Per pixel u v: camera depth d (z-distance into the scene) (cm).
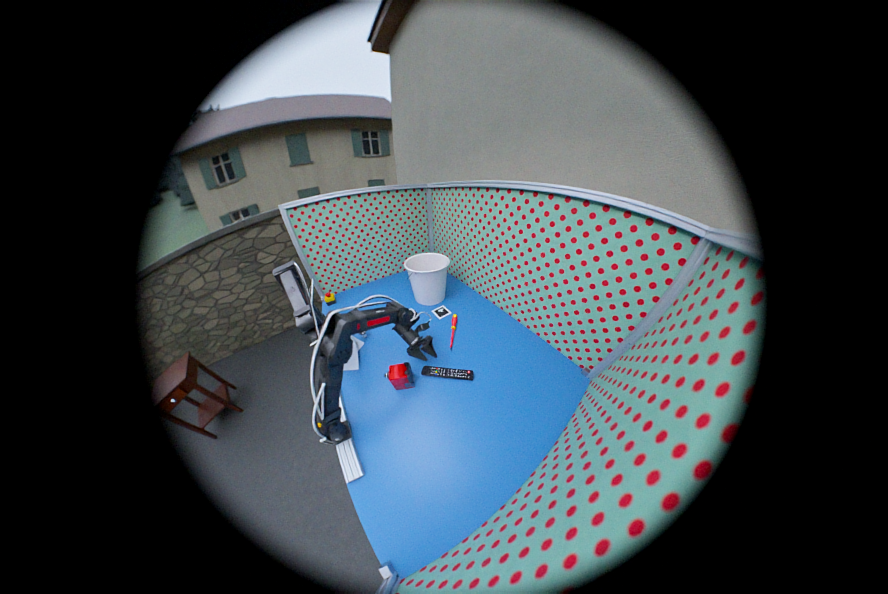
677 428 8.8
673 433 8.9
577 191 39.6
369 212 95.4
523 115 53.5
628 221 32.2
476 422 47.9
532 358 68.2
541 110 46.4
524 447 40.1
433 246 138.8
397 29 61.3
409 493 30.3
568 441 33.6
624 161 34.4
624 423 19.7
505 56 39.0
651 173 29.0
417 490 31.1
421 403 53.3
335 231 88.4
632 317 39.1
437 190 102.9
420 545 19.3
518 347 73.6
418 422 47.8
